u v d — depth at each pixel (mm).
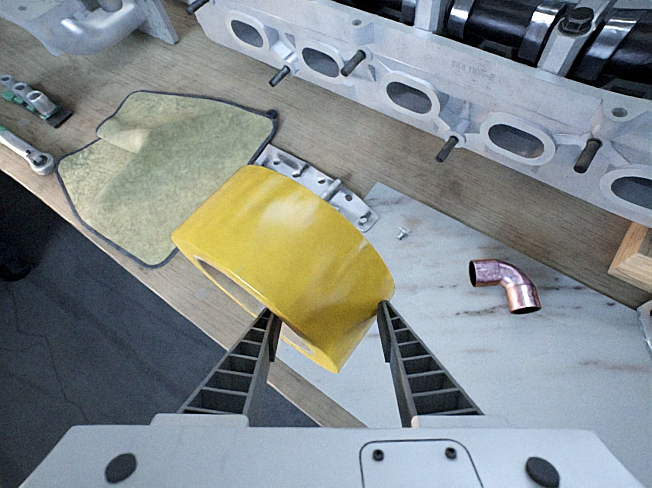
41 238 1540
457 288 364
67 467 90
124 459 88
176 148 479
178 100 522
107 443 94
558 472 86
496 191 408
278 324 183
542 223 386
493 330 344
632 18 236
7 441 1209
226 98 516
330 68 386
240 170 201
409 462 89
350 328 180
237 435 97
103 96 547
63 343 1327
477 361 334
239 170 202
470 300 358
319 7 321
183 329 1302
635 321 334
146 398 1213
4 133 508
